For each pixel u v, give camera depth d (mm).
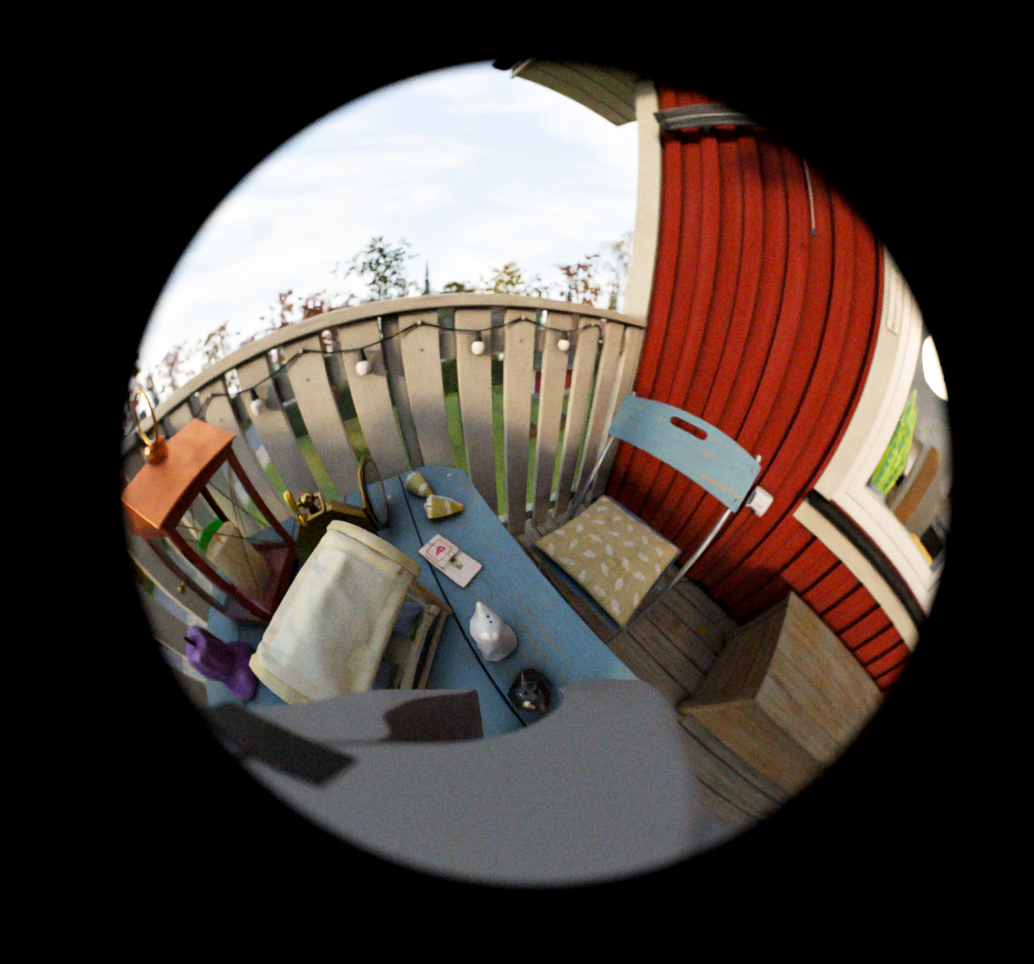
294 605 98
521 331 586
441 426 617
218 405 180
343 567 138
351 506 258
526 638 243
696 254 497
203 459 83
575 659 222
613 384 1023
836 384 288
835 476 348
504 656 216
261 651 55
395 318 402
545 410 809
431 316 434
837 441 325
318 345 311
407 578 176
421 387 522
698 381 748
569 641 241
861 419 226
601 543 623
